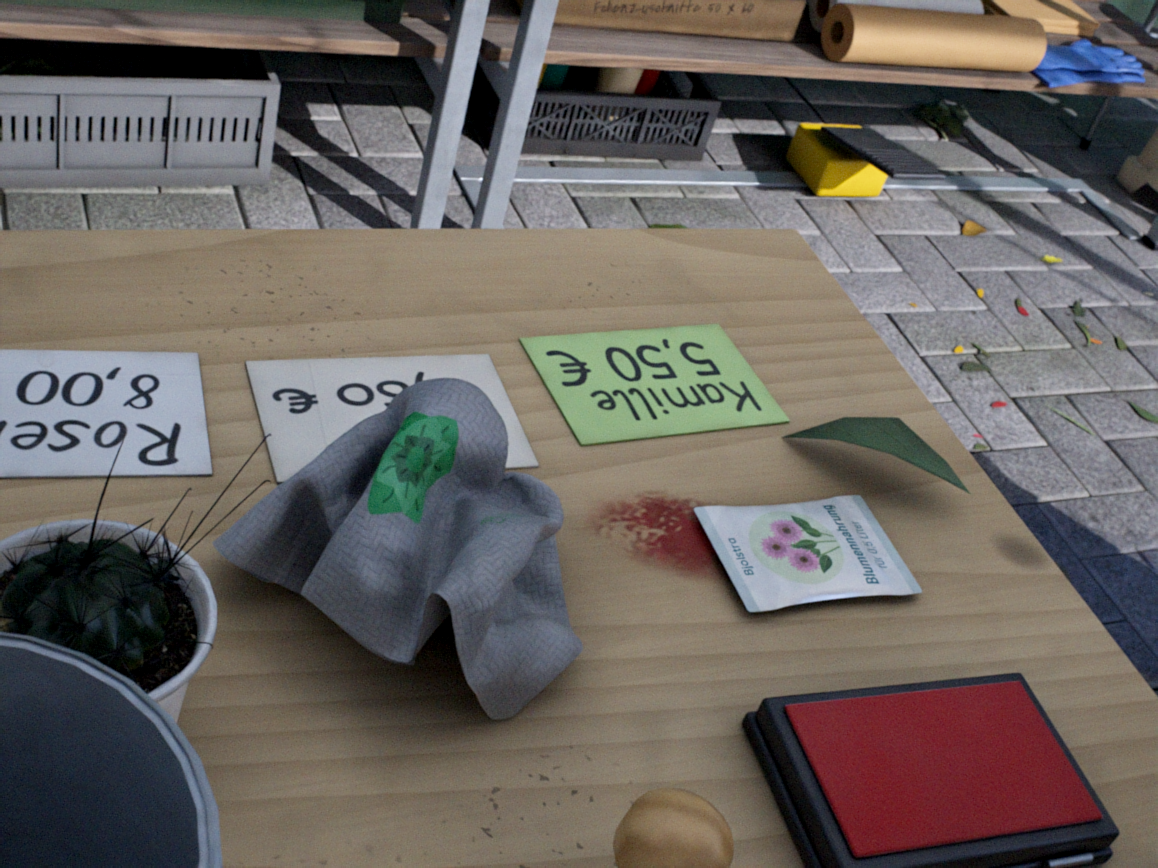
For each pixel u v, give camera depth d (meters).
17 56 2.198
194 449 0.519
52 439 0.505
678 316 0.665
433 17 2.005
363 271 0.631
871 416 0.642
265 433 0.534
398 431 0.455
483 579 0.428
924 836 0.442
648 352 0.635
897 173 2.319
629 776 0.456
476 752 0.449
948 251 2.482
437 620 0.438
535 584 0.500
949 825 0.448
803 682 0.507
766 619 0.526
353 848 0.412
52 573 0.362
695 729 0.478
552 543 0.513
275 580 0.465
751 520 0.556
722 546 0.544
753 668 0.506
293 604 0.476
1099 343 2.364
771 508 0.565
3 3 1.734
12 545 0.390
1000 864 0.454
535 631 0.455
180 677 0.368
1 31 1.705
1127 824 0.492
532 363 0.610
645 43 2.104
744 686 0.498
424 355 0.596
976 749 0.476
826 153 2.464
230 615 0.466
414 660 0.467
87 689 0.285
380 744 0.442
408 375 0.581
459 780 0.439
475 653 0.428
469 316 0.625
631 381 0.615
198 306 0.584
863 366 0.672
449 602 0.418
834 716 0.472
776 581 0.534
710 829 0.364
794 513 0.564
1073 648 0.556
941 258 2.457
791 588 0.533
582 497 0.553
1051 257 2.554
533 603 0.497
